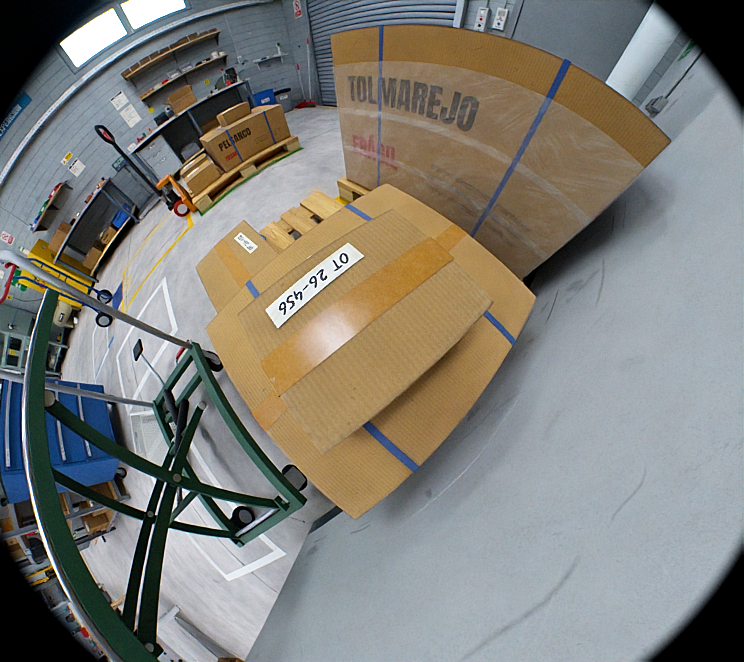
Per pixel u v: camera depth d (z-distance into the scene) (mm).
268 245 534
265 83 1345
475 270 414
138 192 1180
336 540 370
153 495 232
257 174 1239
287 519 583
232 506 574
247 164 1118
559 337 353
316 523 556
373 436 318
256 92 1405
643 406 81
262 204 1092
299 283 234
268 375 203
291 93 1788
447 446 461
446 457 419
